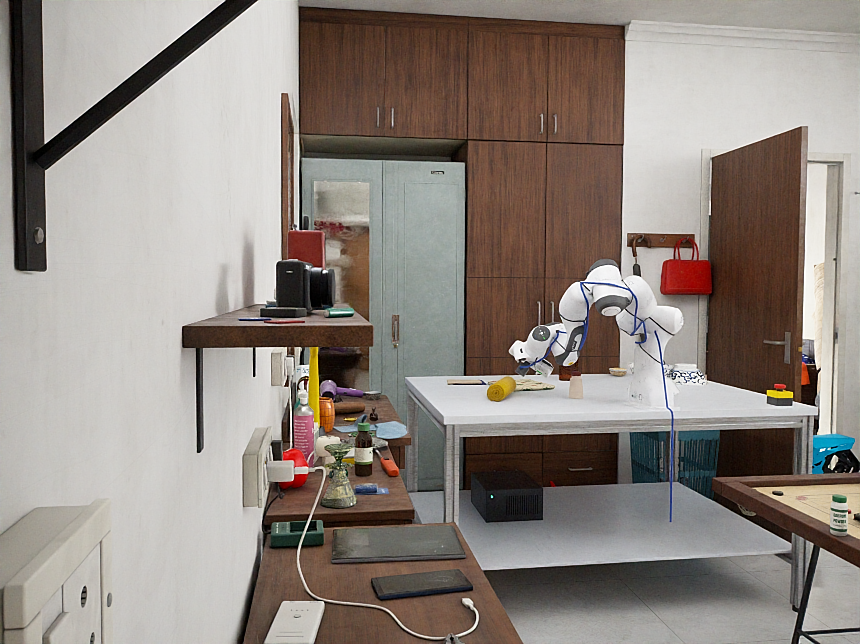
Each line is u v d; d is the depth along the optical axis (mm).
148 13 525
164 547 576
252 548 1305
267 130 1683
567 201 4255
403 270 4153
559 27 4224
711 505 3488
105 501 317
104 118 306
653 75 4318
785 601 2978
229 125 987
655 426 2746
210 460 814
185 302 666
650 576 3228
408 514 1559
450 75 4123
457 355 4220
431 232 4167
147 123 522
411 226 4149
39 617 240
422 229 4159
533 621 2789
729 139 4405
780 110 4445
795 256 3553
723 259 4234
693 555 2840
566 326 2796
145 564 514
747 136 4421
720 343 4268
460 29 4141
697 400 2990
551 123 4220
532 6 4002
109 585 319
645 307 2699
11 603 228
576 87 4233
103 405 416
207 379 794
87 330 387
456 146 4366
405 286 4159
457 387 3336
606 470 4363
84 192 383
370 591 1189
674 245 4365
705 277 4305
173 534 611
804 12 4070
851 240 4552
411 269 4160
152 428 536
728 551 2884
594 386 3391
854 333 4584
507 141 4207
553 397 3051
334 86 4033
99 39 409
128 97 307
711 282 4324
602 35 4263
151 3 535
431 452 4223
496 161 4183
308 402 2123
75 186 369
